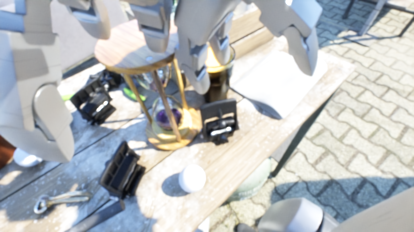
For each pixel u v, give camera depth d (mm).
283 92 399
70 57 1320
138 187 319
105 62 207
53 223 293
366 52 1723
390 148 1146
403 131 1214
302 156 1147
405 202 97
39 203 309
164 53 211
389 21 2019
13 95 63
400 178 1040
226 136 358
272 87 427
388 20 2033
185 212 291
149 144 369
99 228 285
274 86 429
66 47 1271
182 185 287
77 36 1292
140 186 320
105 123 407
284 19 134
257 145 354
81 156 362
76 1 129
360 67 1602
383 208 116
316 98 416
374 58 1664
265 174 813
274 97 394
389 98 1381
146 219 289
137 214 294
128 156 308
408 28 1752
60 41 1229
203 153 351
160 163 343
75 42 1299
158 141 360
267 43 555
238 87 443
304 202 364
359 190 1015
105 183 262
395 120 1265
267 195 1023
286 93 397
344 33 1927
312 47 149
